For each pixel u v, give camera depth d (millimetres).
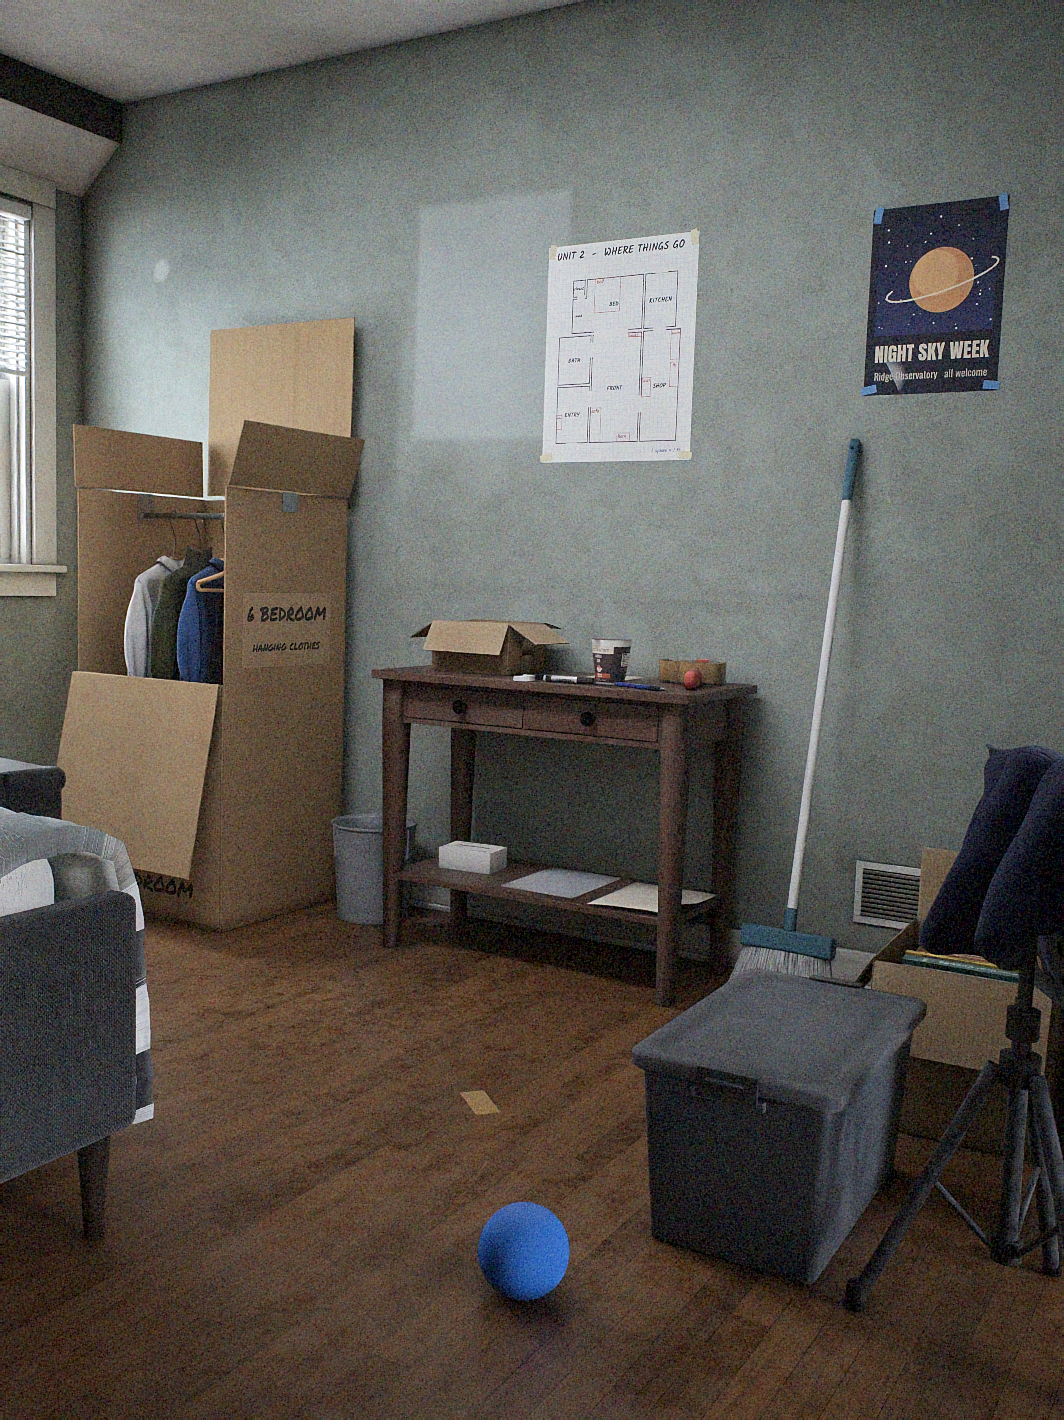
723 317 3233
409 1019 2854
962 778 3013
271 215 3947
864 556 3094
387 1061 2605
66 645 4447
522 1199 2047
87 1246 1864
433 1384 1573
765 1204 1837
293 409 3877
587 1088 2500
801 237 3118
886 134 3000
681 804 2939
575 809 3546
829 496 3127
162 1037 2697
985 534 2949
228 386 4004
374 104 3725
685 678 2997
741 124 3175
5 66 3858
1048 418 2864
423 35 3617
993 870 1669
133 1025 1888
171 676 3560
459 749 3600
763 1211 1840
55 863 1931
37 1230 1904
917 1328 1725
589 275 3413
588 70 3374
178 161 4125
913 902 3084
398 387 3750
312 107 3839
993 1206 2074
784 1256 1833
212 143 4047
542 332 3497
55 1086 1774
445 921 3667
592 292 3412
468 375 3626
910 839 3084
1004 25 2855
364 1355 1627
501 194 3532
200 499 4044
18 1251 1845
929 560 3017
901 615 3059
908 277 2997
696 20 3215
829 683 3159
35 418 4247
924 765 3055
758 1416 1533
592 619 3479
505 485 3589
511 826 3656
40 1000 1741
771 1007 2128
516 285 3528
